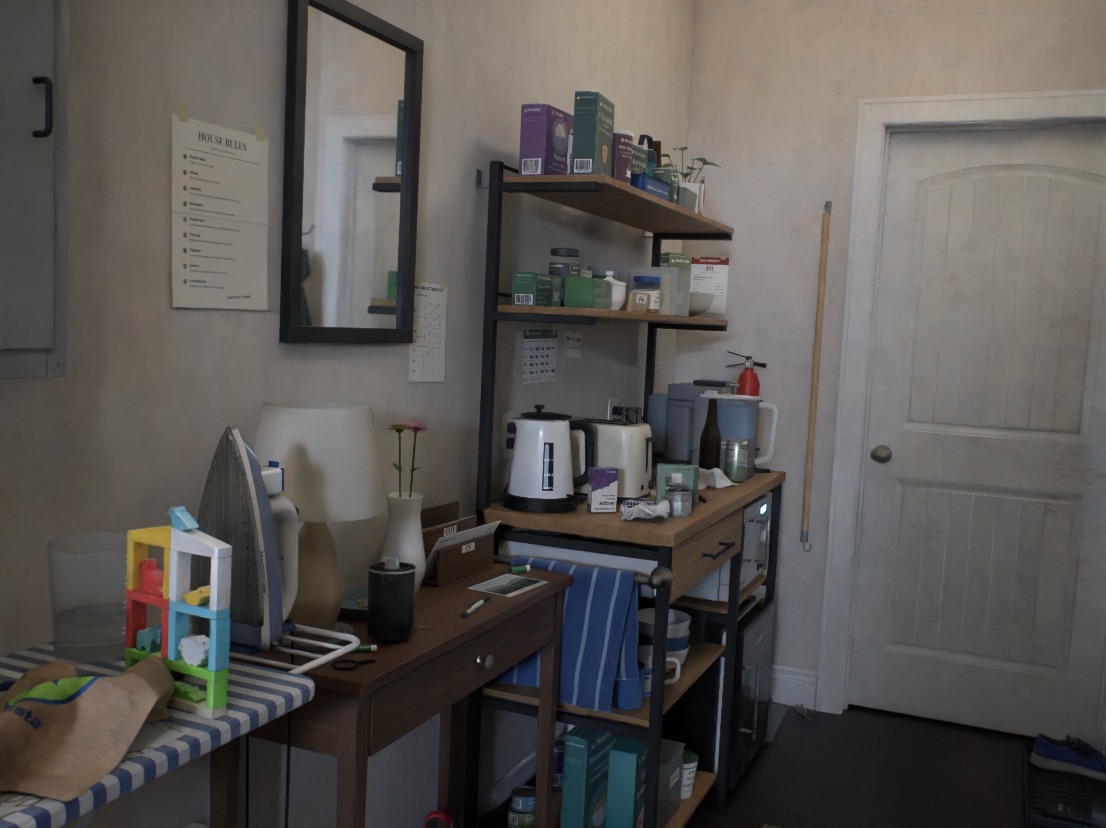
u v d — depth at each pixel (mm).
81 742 986
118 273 1457
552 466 2412
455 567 2145
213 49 1591
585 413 3112
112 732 994
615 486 2439
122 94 1439
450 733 2352
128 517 1509
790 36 3655
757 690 2969
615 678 2290
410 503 1993
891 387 3679
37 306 1225
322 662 1357
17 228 1192
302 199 1779
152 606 1566
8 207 1180
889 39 3528
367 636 1749
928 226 3601
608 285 2445
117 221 1448
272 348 1773
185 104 1546
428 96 2165
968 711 3649
